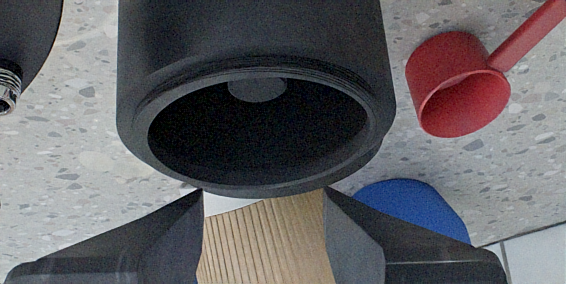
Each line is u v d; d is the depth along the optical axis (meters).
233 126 0.357
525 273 0.695
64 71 0.416
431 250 0.195
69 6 0.374
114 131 0.473
